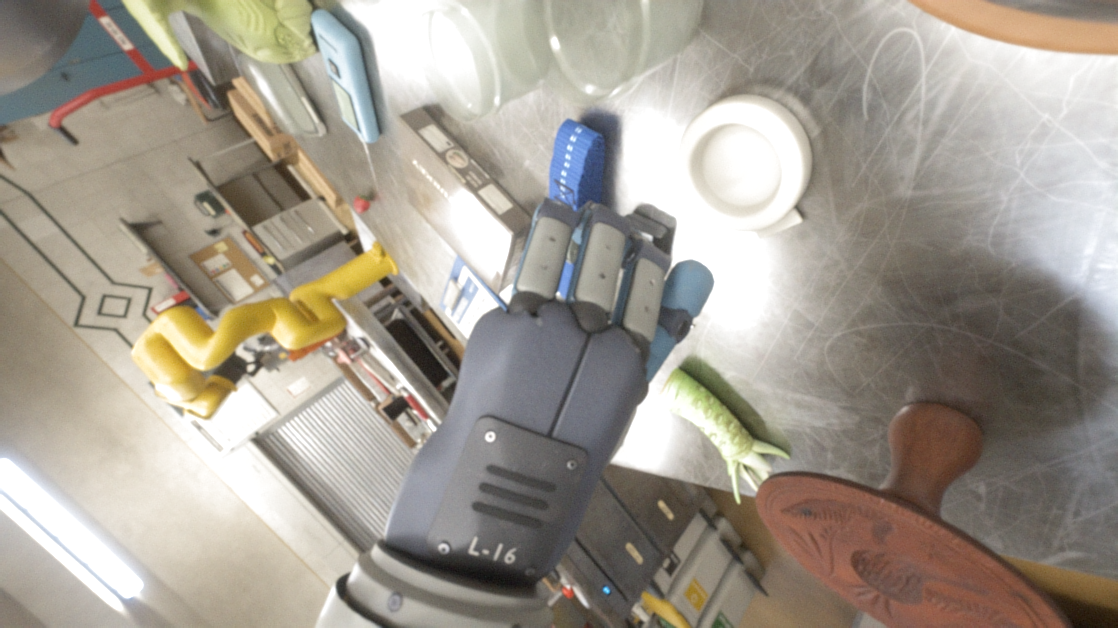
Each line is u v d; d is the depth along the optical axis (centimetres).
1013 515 22.2
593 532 179.2
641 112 22.7
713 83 19.3
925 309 18.9
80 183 399.5
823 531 19.2
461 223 40.5
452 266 55.6
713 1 17.3
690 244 26.0
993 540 24.0
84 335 384.1
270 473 410.3
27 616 259.0
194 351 100.9
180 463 399.9
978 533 24.4
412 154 38.7
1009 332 17.3
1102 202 13.4
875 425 24.8
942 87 14.2
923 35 13.8
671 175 23.9
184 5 37.7
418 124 36.7
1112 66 11.7
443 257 57.0
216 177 448.4
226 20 38.0
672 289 15.2
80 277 389.1
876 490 15.8
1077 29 10.8
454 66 31.0
